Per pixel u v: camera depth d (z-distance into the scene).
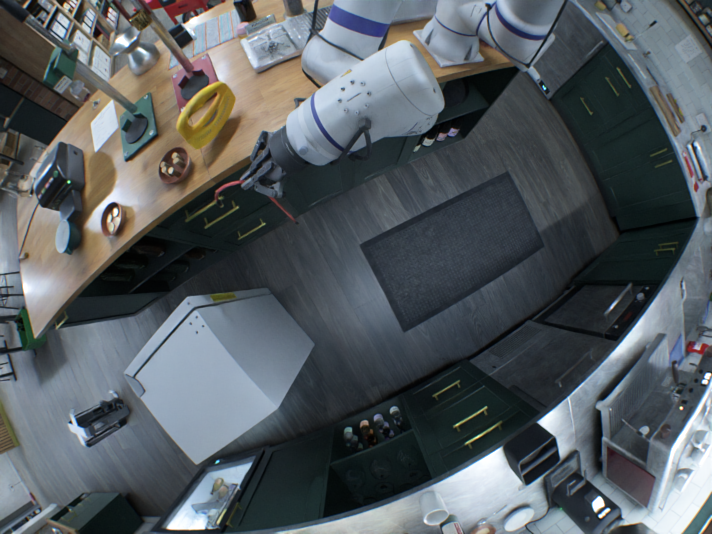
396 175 1.623
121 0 1.690
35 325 0.635
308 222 1.610
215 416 0.726
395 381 1.577
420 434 1.008
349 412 1.569
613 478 0.513
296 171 0.387
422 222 1.603
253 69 0.671
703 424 0.254
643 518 0.275
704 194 0.709
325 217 1.611
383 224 1.611
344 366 1.580
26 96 0.781
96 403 1.546
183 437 0.721
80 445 1.517
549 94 1.588
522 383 0.987
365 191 1.618
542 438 0.578
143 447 1.538
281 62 0.672
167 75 0.673
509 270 1.605
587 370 0.767
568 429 0.663
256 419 0.727
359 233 1.608
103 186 0.657
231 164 0.659
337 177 1.255
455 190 1.621
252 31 0.642
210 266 1.490
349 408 1.570
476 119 1.288
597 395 0.667
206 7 1.142
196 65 0.657
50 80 0.252
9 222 1.603
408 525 0.650
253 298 1.252
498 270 1.594
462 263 1.595
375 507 0.659
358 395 1.573
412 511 0.653
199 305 0.773
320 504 0.793
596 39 0.849
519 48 0.447
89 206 0.654
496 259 1.597
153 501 1.510
